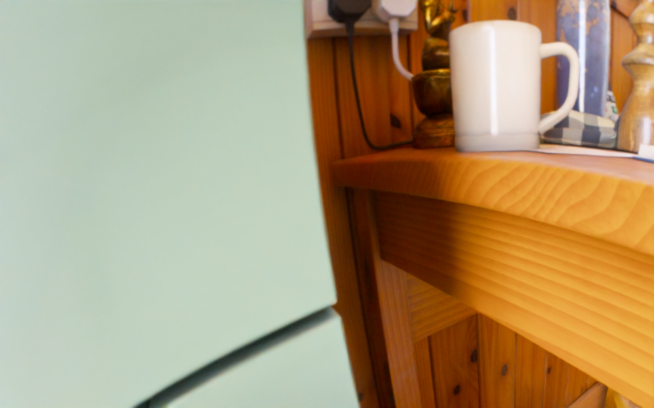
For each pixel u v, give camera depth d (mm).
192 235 67
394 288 442
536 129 247
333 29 300
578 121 395
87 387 53
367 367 542
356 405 123
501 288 259
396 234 361
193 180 62
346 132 390
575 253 197
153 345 67
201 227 68
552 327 232
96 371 55
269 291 88
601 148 378
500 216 234
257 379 93
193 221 66
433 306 515
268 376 95
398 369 491
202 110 57
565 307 217
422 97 318
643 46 269
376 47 366
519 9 477
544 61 557
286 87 70
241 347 96
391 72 395
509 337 764
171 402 75
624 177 131
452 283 307
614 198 137
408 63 408
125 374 62
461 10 417
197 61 51
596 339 206
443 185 223
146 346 65
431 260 322
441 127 326
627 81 743
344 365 114
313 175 85
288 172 80
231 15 51
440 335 628
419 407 543
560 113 243
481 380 747
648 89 287
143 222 56
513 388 837
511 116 229
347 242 449
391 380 490
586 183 144
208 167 64
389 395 516
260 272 84
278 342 97
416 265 348
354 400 121
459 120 242
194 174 62
